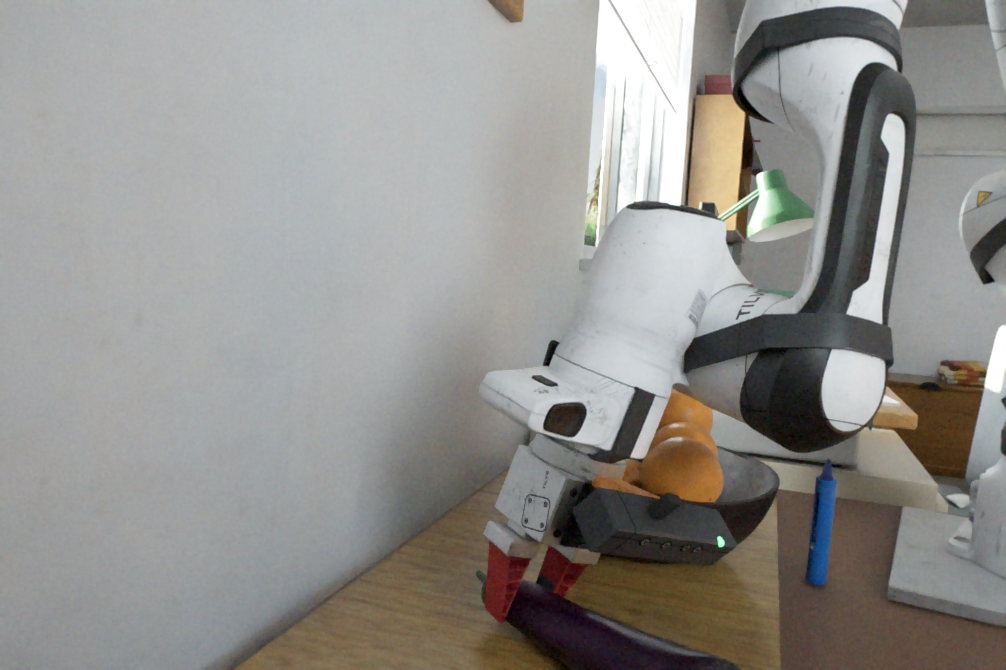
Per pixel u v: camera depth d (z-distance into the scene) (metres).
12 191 0.367
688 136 2.933
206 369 0.508
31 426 0.388
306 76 0.584
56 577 0.410
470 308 0.949
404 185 0.753
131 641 0.465
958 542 0.739
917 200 4.254
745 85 0.550
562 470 0.515
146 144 0.443
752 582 0.673
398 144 0.734
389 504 0.785
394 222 0.740
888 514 0.896
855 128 0.474
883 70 0.480
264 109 0.541
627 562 0.703
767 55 0.524
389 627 0.553
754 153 3.915
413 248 0.785
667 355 0.509
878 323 0.477
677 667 0.438
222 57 0.496
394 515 0.798
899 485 1.020
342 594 0.602
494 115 0.968
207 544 0.524
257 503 0.574
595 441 0.496
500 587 0.527
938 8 3.883
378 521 0.765
